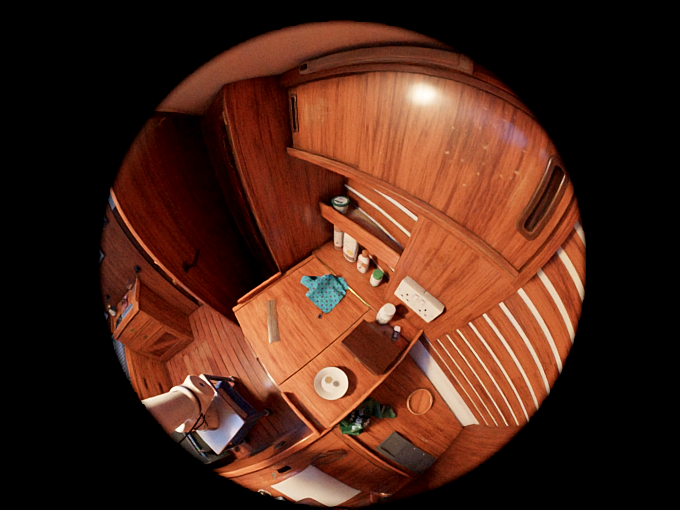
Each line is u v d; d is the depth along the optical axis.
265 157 0.372
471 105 0.089
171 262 0.370
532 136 0.055
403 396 0.576
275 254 0.636
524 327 0.212
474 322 0.355
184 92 0.088
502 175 0.113
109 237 0.317
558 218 0.071
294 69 0.185
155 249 0.296
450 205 0.188
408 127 0.163
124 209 0.153
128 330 0.466
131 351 0.480
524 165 0.084
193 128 0.461
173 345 0.917
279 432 0.764
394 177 0.230
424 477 0.253
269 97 0.256
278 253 0.645
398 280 0.518
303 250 0.747
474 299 0.320
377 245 0.505
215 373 0.967
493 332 0.300
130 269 0.569
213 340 1.140
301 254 0.754
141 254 0.634
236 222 1.184
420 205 0.220
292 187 0.501
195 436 0.392
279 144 0.372
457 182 0.162
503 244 0.150
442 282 0.380
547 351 0.141
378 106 0.168
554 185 0.062
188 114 0.247
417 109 0.138
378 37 0.062
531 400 0.144
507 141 0.085
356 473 0.336
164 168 0.314
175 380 0.807
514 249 0.139
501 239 0.150
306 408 0.402
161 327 0.758
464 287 0.331
